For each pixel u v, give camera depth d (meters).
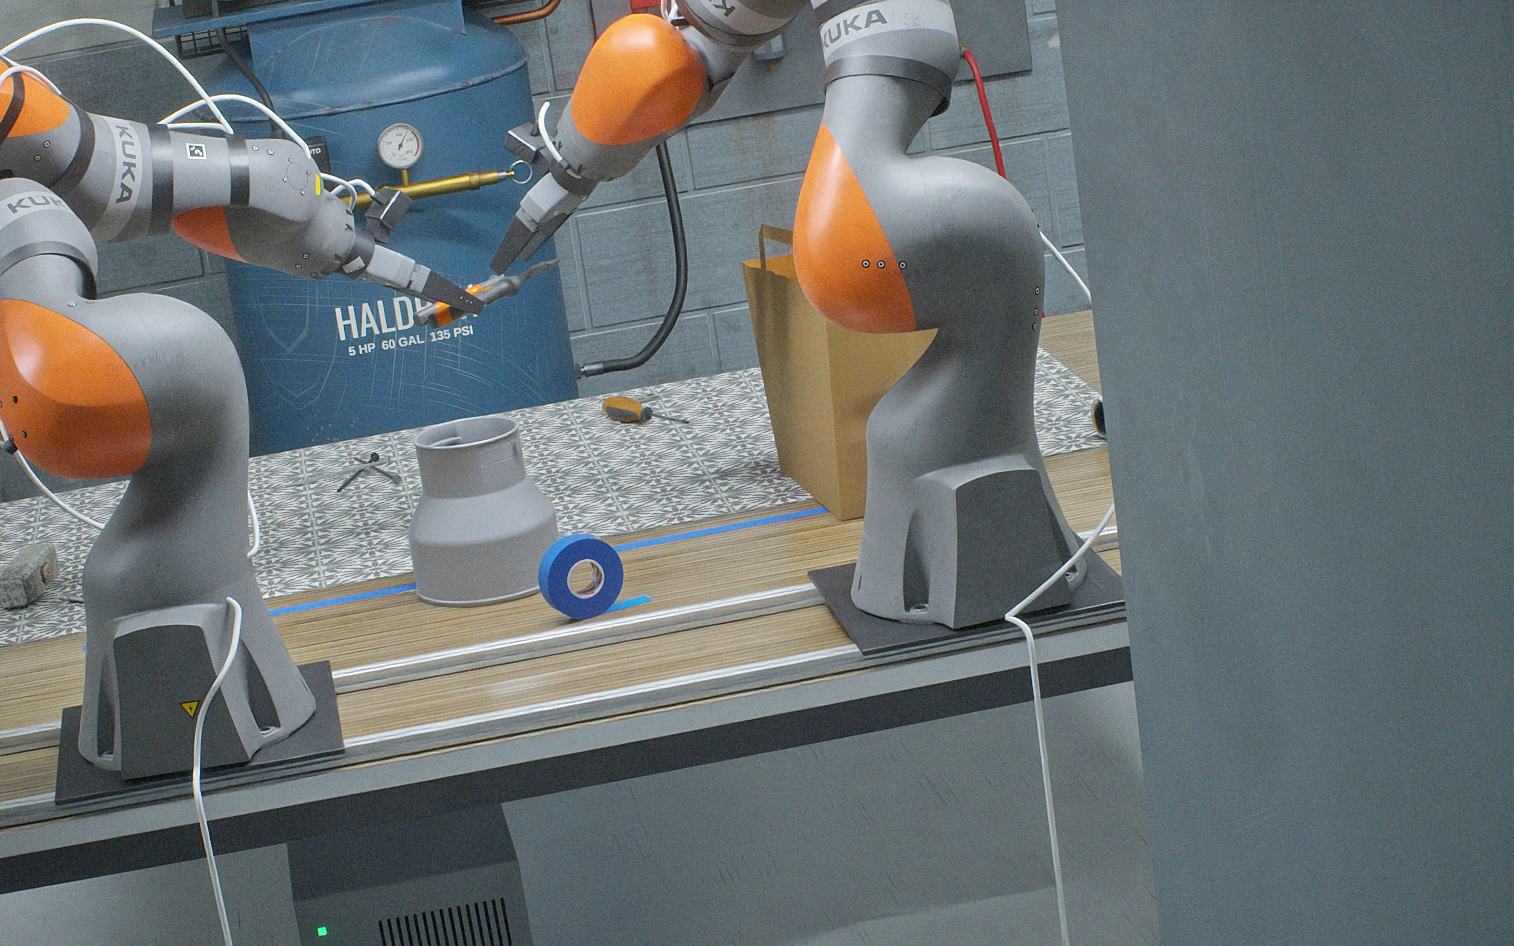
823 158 3.159
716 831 4.155
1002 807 4.098
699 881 4.002
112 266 5.188
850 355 3.611
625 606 3.457
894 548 3.201
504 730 3.111
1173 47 1.296
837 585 3.341
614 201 5.309
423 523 3.544
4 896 4.258
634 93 3.460
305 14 4.699
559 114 5.257
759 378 4.343
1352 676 1.221
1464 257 1.029
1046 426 3.914
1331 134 1.132
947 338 3.182
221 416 3.069
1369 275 1.121
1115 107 1.396
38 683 3.476
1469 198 1.015
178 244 5.199
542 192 3.606
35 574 3.782
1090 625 3.189
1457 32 0.997
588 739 3.115
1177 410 1.391
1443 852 1.152
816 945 3.766
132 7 5.090
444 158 4.692
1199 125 1.282
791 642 3.267
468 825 3.714
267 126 4.669
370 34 4.690
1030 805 4.091
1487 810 1.100
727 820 4.187
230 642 3.083
